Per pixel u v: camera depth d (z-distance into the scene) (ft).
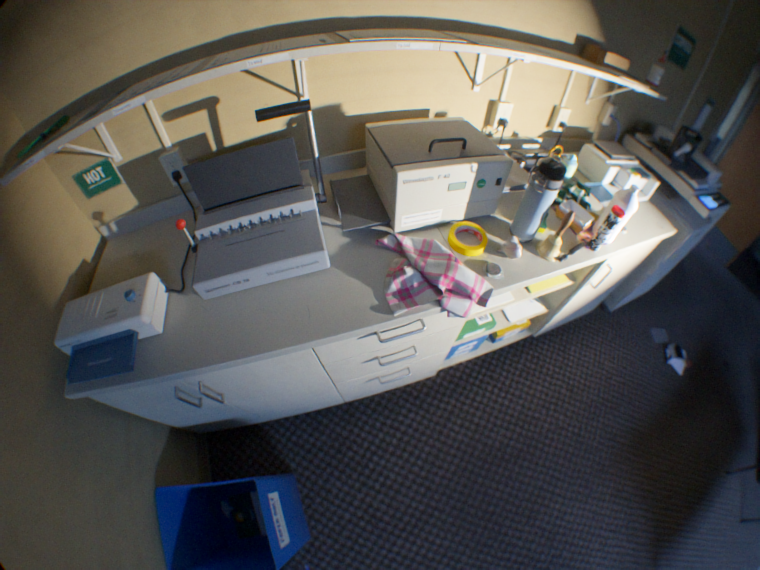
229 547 2.850
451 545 3.081
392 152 2.153
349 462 3.826
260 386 2.560
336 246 2.445
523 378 4.610
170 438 2.968
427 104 2.791
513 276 2.294
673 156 2.934
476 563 2.886
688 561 2.028
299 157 2.881
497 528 3.189
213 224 2.131
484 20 2.067
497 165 2.175
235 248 2.101
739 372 4.172
